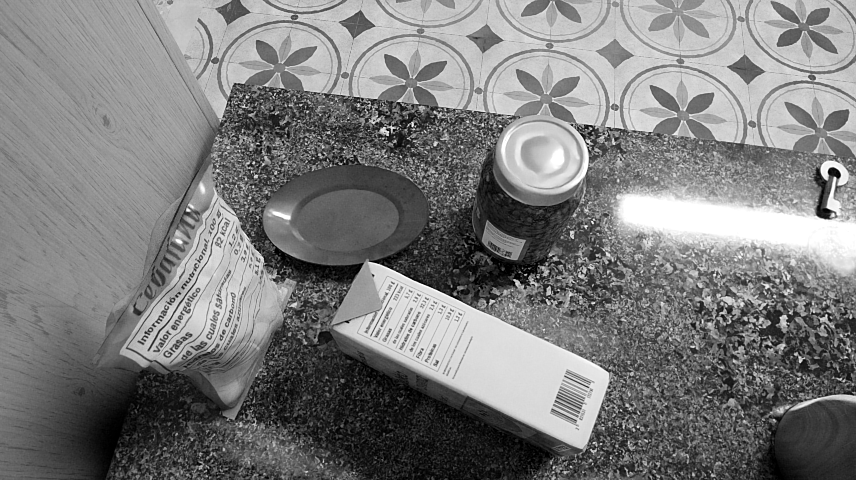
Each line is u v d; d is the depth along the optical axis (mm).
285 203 526
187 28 1785
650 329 496
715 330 496
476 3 1831
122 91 442
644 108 1679
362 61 1738
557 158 415
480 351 397
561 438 376
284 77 1713
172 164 535
